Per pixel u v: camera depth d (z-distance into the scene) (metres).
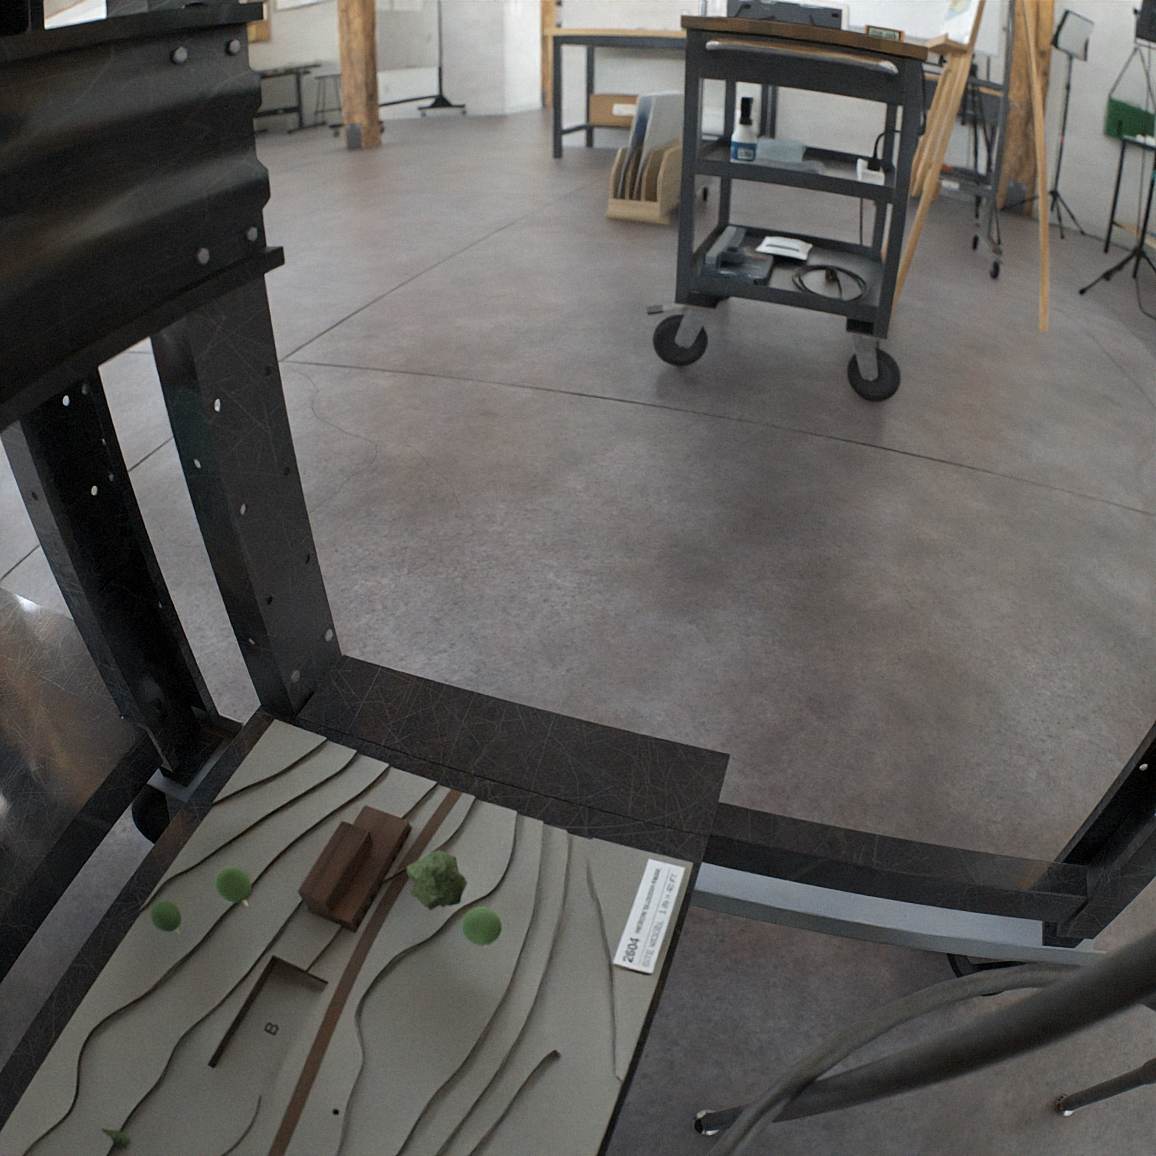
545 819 0.510
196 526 1.223
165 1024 0.340
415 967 0.396
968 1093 0.518
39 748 0.530
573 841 0.476
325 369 1.730
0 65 0.198
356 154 5.226
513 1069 0.353
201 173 0.349
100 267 0.298
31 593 1.076
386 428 1.482
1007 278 2.679
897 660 0.978
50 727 0.549
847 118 4.360
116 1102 0.293
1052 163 3.979
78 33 0.224
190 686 0.634
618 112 4.439
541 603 1.072
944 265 2.713
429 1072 0.345
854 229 3.089
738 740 0.879
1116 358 2.038
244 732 0.562
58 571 0.469
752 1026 0.603
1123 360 2.033
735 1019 0.610
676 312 2.023
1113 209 3.467
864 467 1.378
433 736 0.567
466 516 1.239
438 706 0.590
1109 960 0.169
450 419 1.508
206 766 0.638
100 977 0.353
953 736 0.870
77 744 0.538
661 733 0.890
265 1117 0.310
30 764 0.516
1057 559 1.159
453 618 1.047
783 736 0.882
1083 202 4.042
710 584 1.106
